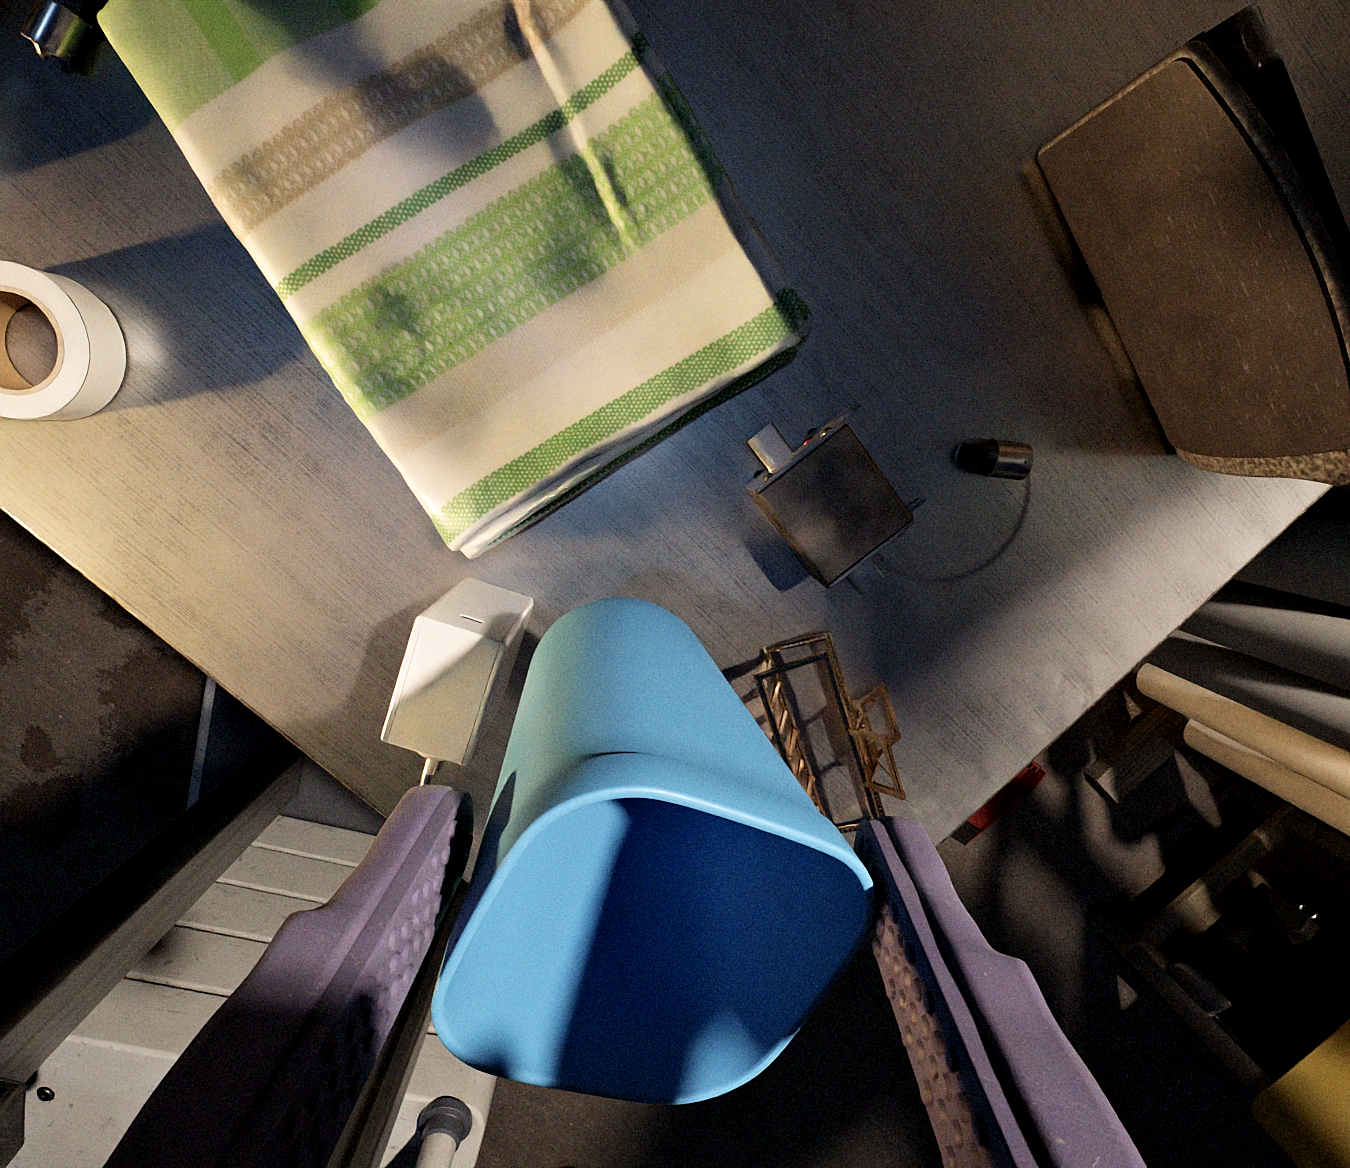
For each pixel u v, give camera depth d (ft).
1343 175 0.948
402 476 0.943
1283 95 0.767
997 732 1.075
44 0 0.766
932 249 0.932
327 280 0.838
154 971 2.380
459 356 0.871
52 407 0.839
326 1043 0.252
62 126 0.838
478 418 0.886
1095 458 1.002
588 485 0.936
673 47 0.865
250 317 0.893
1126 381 0.983
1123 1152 0.230
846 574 0.909
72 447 0.909
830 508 0.889
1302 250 0.661
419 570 0.969
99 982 2.080
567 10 0.792
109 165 0.849
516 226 0.841
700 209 0.830
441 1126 2.153
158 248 0.871
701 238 0.838
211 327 0.892
